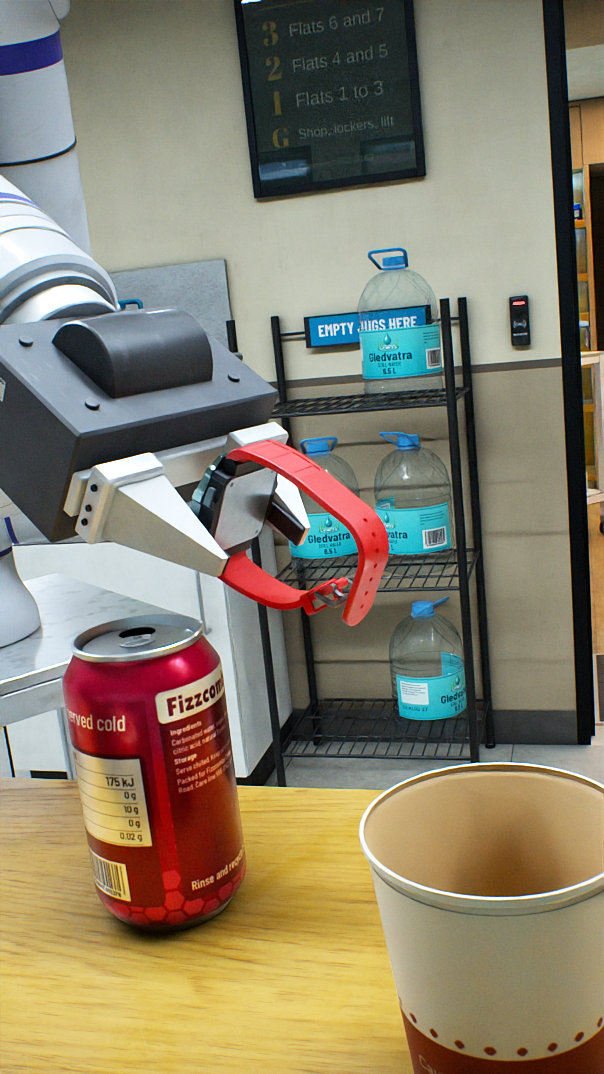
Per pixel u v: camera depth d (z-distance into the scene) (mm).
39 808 537
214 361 477
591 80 5053
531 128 2377
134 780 392
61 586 1557
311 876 445
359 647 2802
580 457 2573
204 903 409
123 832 398
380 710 2825
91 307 470
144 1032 355
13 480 432
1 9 925
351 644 2806
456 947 266
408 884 267
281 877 447
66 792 553
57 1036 356
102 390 424
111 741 390
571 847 319
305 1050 338
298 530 441
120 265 2723
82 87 2635
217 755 407
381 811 314
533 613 2651
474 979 267
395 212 2504
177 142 2604
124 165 2655
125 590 2465
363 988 367
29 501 428
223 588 2395
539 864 328
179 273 2669
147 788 392
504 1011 268
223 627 2419
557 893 255
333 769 2709
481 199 2444
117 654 388
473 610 2692
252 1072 330
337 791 523
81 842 496
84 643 422
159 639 413
